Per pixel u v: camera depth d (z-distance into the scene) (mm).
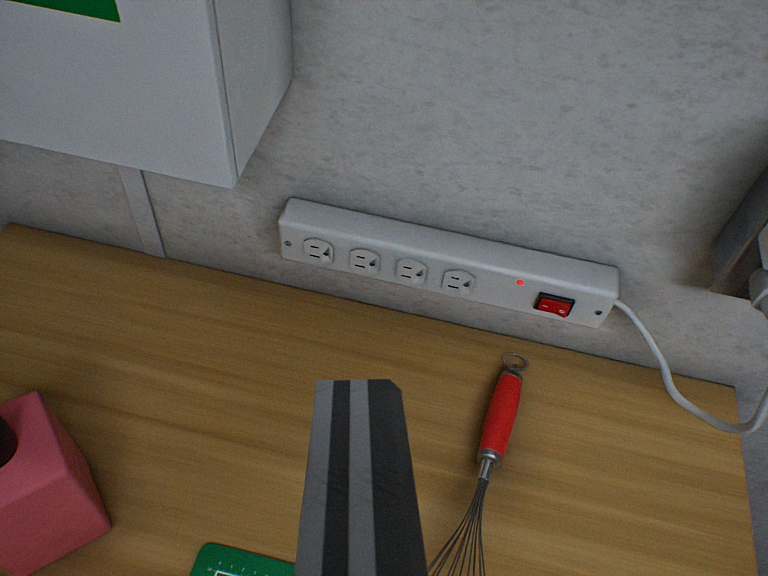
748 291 516
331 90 518
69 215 723
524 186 549
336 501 85
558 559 569
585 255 594
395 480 89
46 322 678
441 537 573
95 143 430
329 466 92
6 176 695
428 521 581
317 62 501
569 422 650
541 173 534
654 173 510
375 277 628
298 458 608
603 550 577
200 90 377
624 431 649
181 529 562
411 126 528
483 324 707
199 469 595
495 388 648
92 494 522
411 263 596
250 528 566
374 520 81
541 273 582
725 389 687
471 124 513
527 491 604
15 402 486
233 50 383
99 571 537
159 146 419
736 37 418
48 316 682
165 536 558
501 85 481
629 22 426
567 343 699
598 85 464
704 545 586
